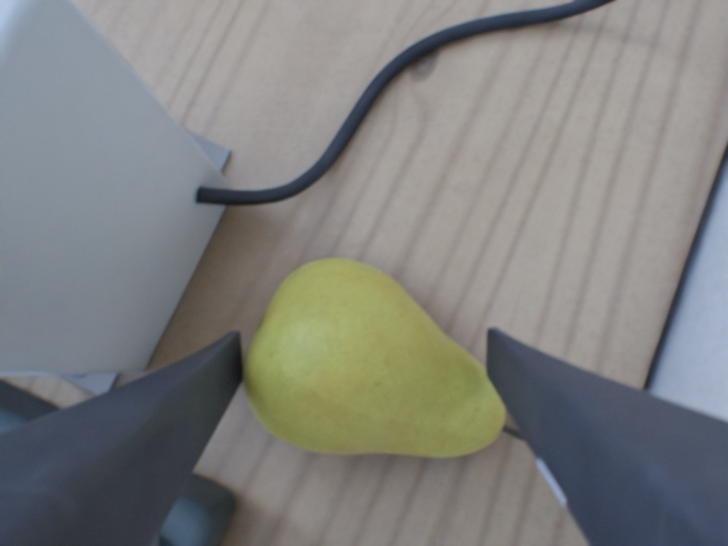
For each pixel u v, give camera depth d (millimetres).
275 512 196
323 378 139
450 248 211
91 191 135
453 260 210
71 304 146
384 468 196
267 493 197
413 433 156
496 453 195
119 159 141
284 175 222
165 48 238
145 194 159
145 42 239
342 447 152
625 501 80
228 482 199
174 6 241
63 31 108
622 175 212
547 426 113
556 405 108
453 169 217
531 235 210
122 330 178
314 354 139
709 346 176
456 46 228
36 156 114
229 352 153
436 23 231
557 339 201
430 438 160
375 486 195
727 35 221
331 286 149
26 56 102
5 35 98
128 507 87
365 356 141
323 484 197
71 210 131
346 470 197
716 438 82
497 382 155
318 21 235
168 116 155
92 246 145
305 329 142
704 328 183
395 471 196
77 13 110
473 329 204
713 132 213
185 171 176
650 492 74
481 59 226
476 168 217
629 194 211
